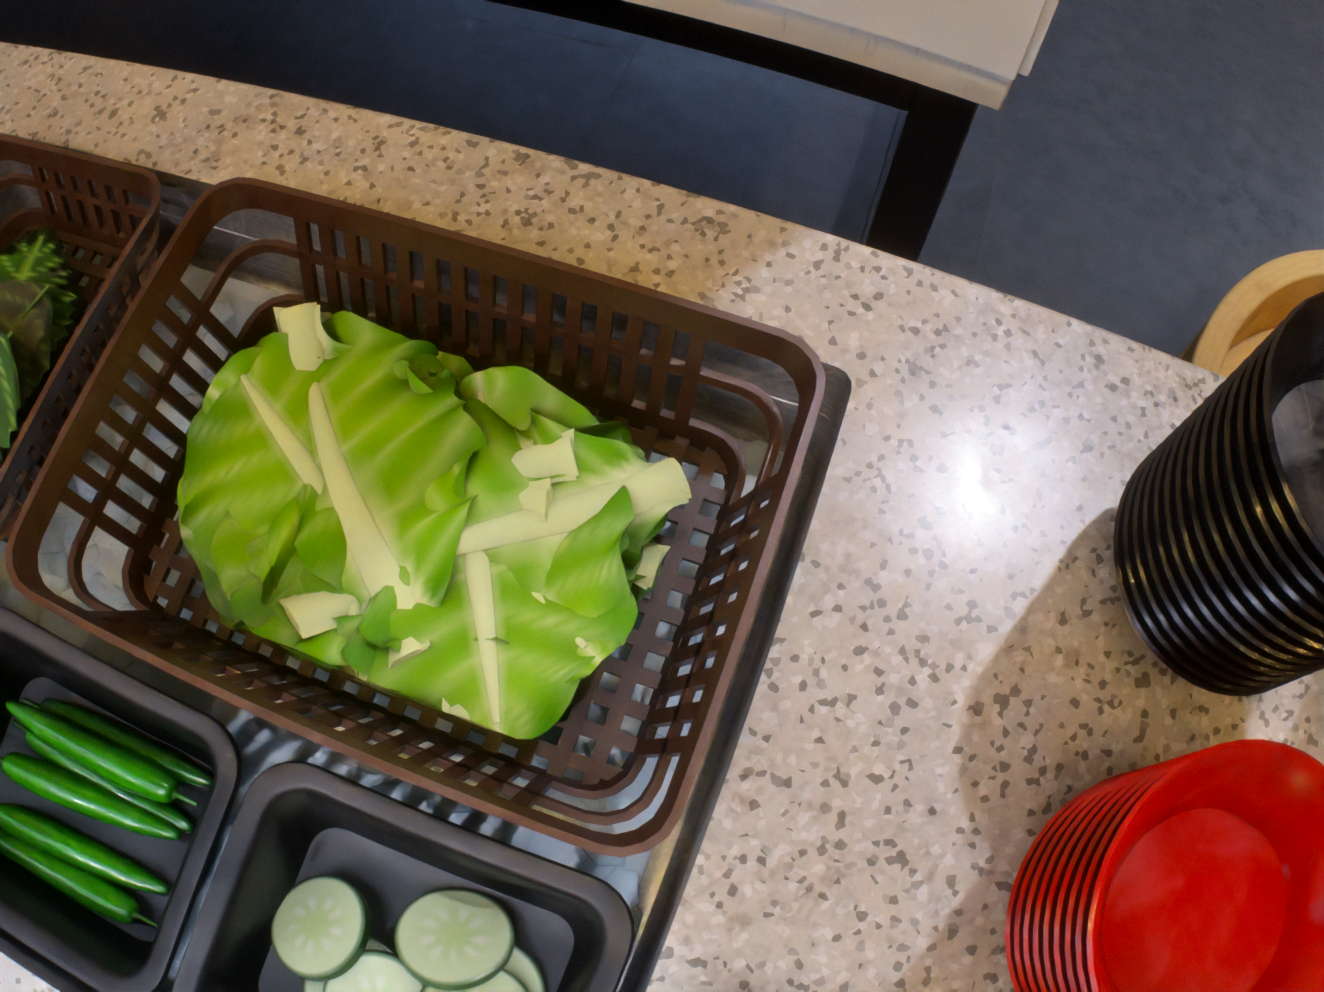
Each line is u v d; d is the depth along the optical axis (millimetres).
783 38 494
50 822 352
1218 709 344
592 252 417
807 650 356
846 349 401
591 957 324
